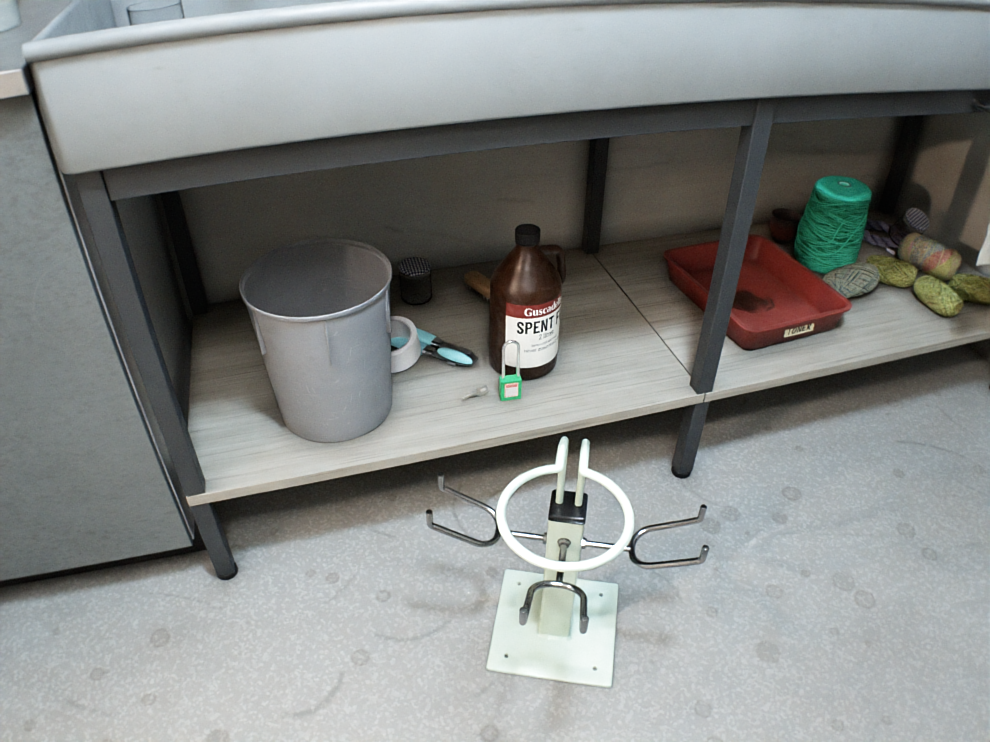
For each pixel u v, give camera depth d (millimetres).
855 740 1038
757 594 1256
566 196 1693
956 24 998
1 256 839
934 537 1343
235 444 1236
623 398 1333
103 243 863
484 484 1468
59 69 721
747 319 1526
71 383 971
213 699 1098
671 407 1338
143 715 1070
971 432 1575
